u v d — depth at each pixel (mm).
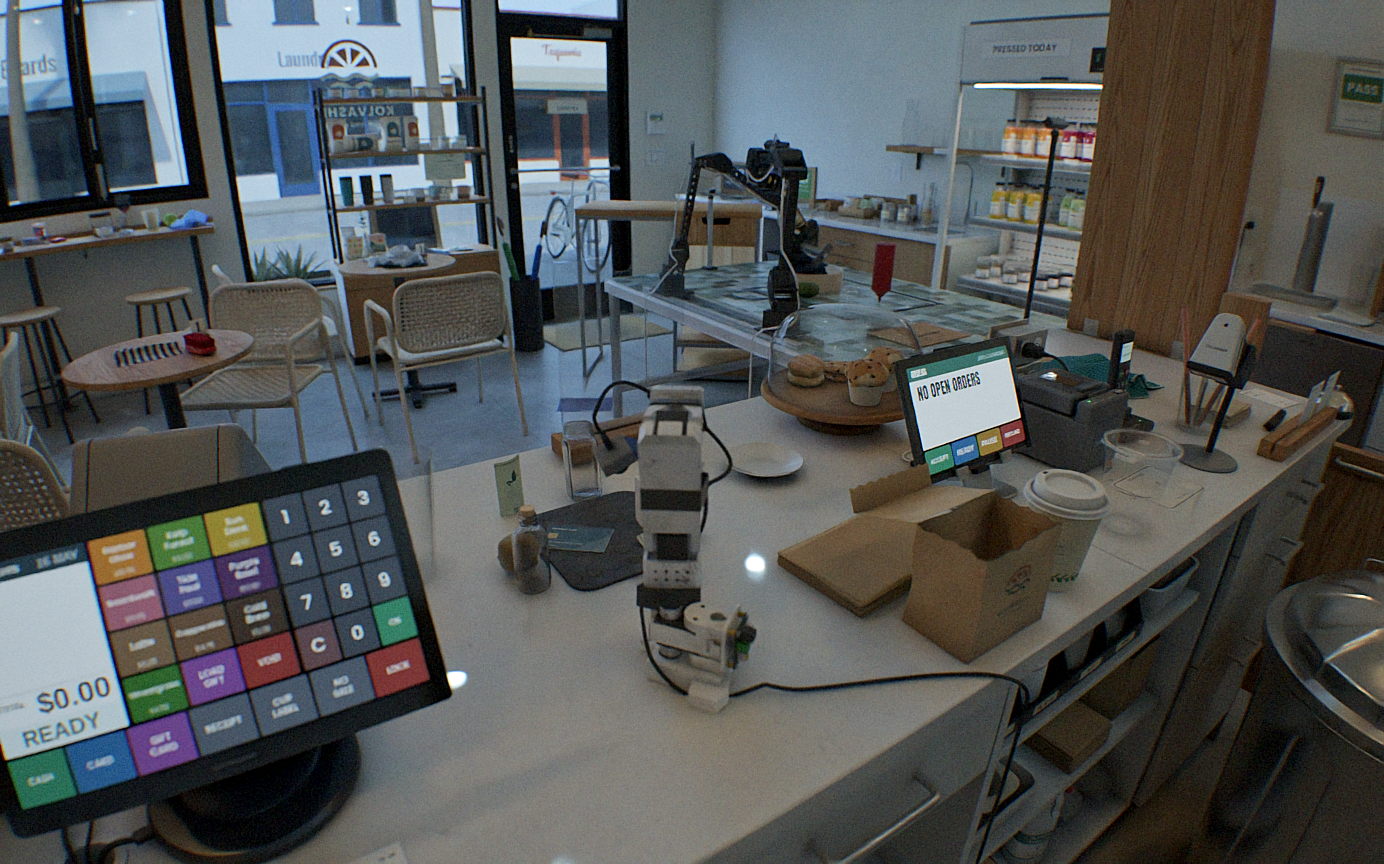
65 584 440
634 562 854
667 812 542
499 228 4633
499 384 4205
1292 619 1090
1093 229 1790
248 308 3001
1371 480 1428
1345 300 2464
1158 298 1692
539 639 729
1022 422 1061
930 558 714
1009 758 709
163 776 448
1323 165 2488
